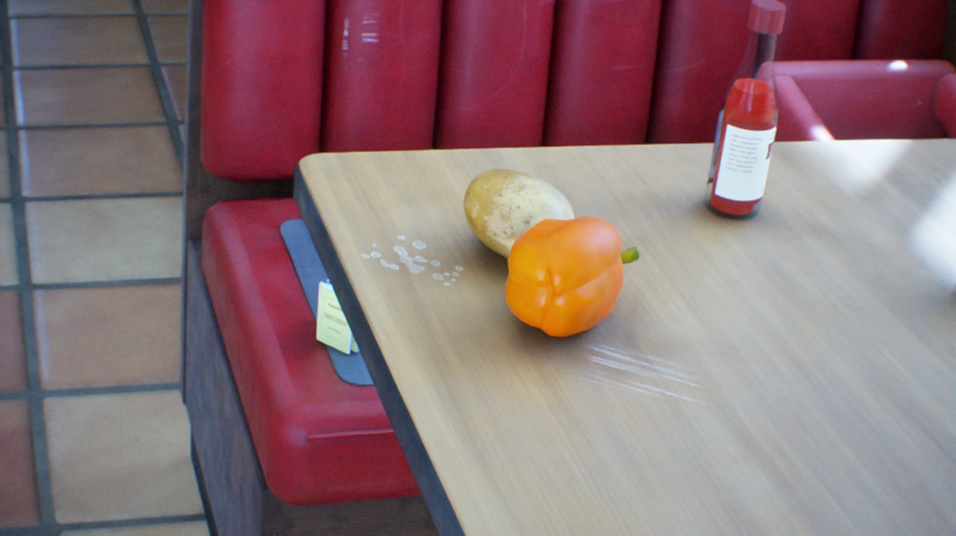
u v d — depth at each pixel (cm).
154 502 207.9
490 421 96.7
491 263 114.8
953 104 190.4
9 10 364.6
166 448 218.9
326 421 148.2
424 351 103.1
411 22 183.3
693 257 119.1
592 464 93.8
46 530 200.6
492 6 185.6
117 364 236.3
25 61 337.7
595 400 100.1
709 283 115.7
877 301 116.1
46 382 230.0
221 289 172.5
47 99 320.6
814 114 180.1
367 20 181.7
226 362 174.5
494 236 112.4
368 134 187.3
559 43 192.2
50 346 238.5
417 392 98.7
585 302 102.6
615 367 103.9
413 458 95.5
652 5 192.3
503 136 192.6
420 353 102.8
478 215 112.9
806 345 109.1
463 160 130.1
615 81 193.9
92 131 309.2
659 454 95.5
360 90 184.7
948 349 110.7
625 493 91.6
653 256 118.6
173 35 359.6
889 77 190.7
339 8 181.5
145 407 227.3
